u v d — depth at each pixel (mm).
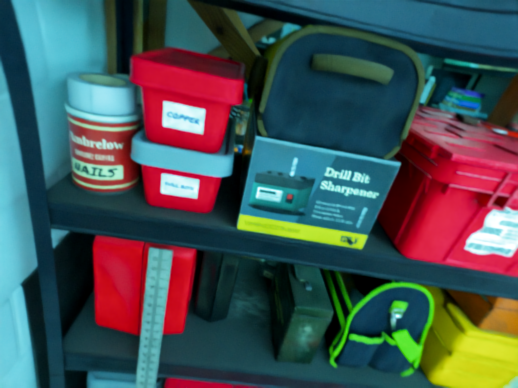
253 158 550
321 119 542
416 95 510
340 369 888
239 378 842
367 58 502
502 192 539
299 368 864
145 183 606
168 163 562
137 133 581
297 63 492
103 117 558
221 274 821
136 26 892
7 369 739
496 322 830
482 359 845
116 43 837
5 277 649
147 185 606
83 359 793
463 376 893
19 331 742
